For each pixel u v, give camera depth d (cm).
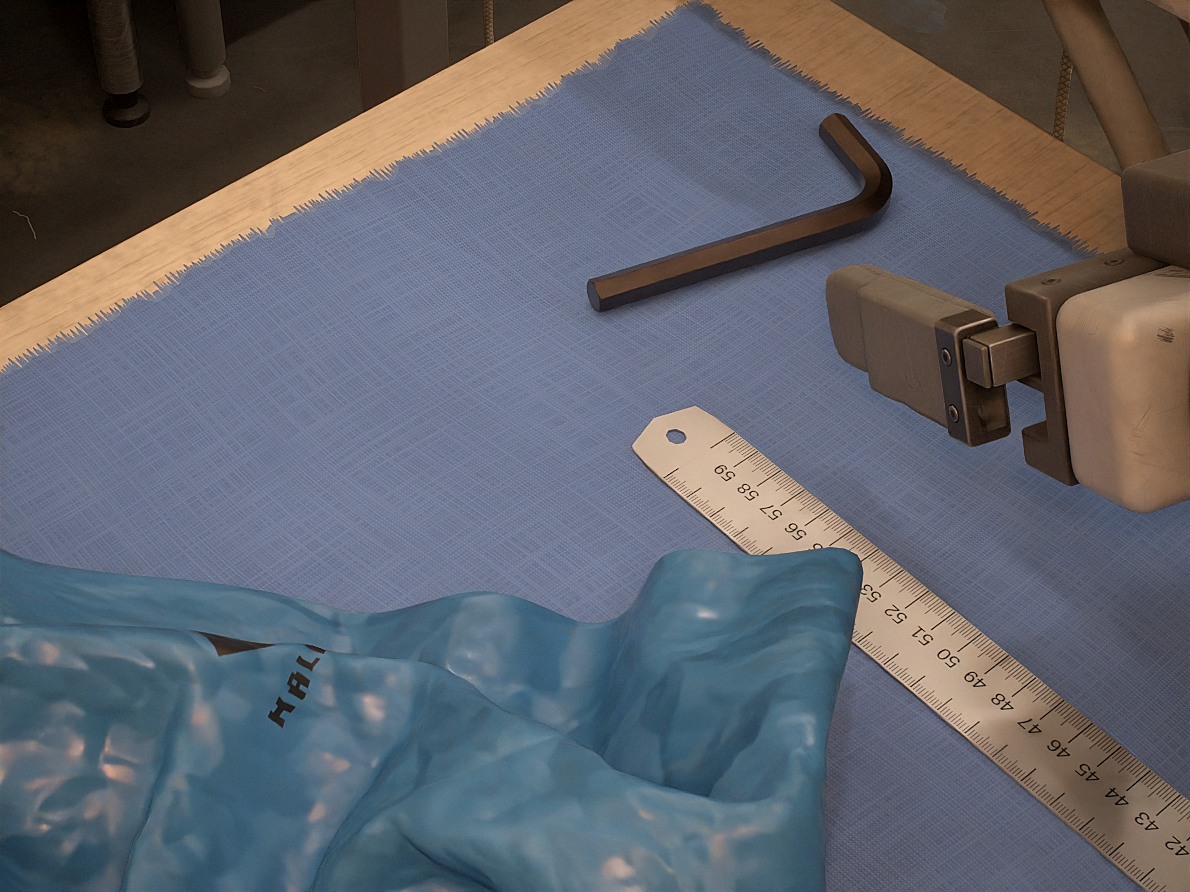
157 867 51.5
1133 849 56.1
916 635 60.7
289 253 70.9
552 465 64.8
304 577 61.7
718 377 67.5
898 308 55.9
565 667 59.2
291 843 53.7
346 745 54.7
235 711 53.3
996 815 56.8
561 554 62.5
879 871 55.6
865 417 66.5
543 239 71.6
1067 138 192.7
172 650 53.1
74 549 62.2
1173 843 56.3
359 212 72.3
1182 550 63.2
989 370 52.4
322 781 54.5
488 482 64.3
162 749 53.2
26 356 67.4
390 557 62.3
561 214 72.5
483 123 75.7
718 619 56.0
